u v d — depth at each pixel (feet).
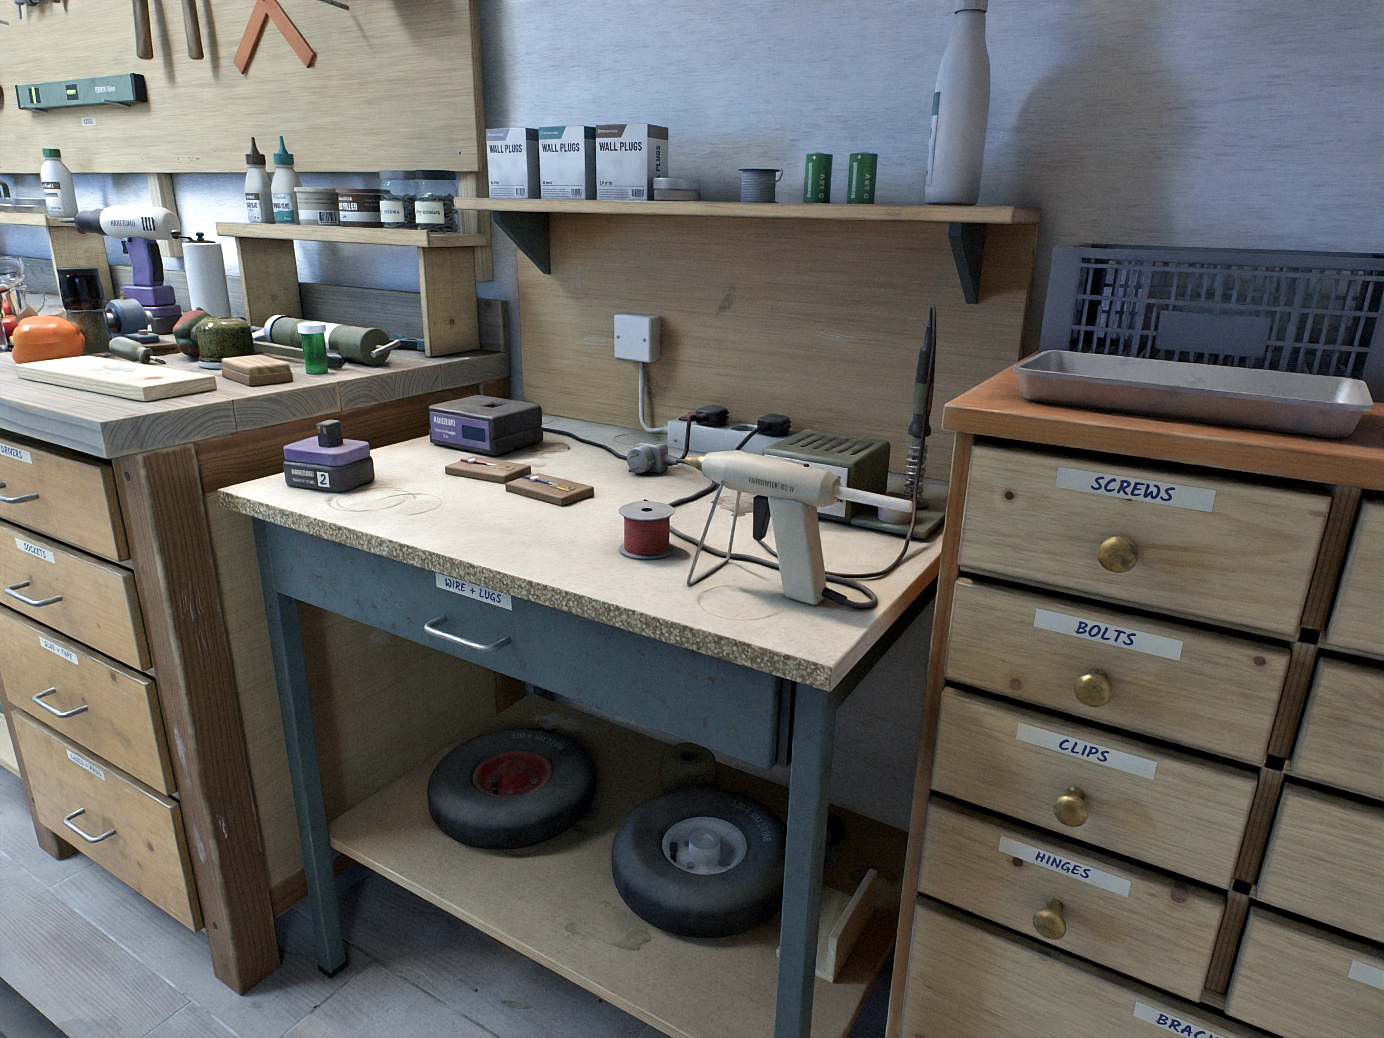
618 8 4.302
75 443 3.508
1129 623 2.312
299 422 4.138
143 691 3.959
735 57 4.065
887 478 3.678
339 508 3.471
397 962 4.628
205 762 3.999
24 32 6.741
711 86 4.162
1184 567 2.207
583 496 3.640
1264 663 2.171
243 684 4.137
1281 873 2.281
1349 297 2.512
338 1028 4.251
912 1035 3.052
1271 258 2.578
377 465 4.051
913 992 3.000
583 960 3.676
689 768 4.564
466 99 4.740
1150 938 2.512
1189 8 3.156
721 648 2.517
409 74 4.898
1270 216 3.194
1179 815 2.377
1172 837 2.403
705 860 4.025
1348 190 3.062
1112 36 3.296
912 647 4.397
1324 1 2.964
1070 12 3.345
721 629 2.537
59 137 6.875
